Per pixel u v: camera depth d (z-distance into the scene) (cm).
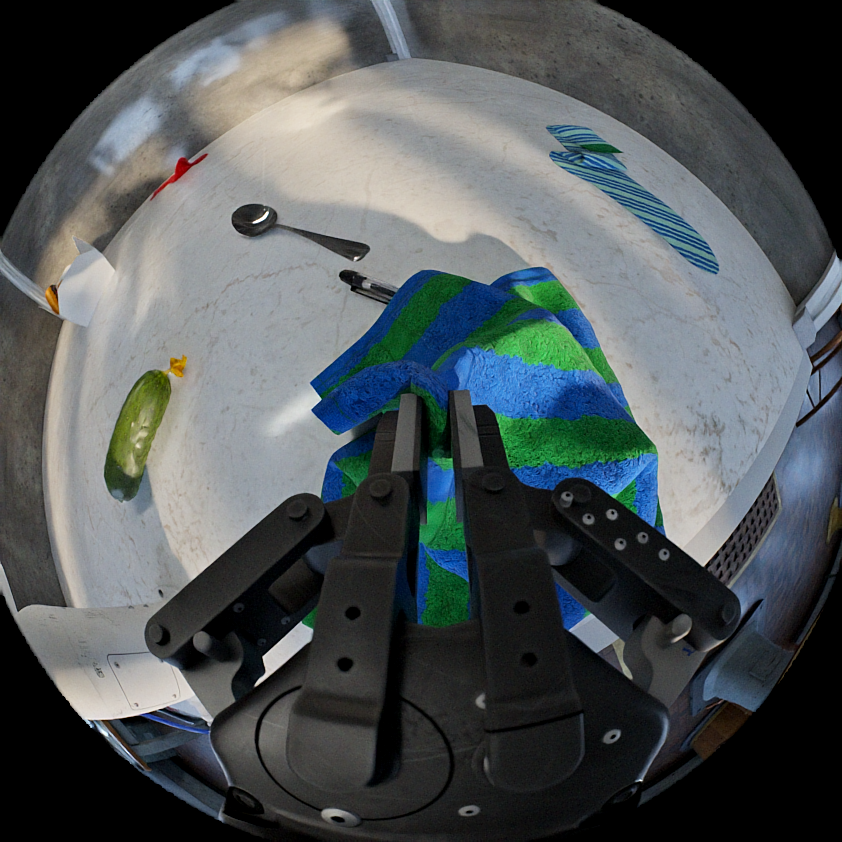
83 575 23.9
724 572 58.1
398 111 31.9
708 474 14.6
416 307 19.2
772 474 59.2
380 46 43.1
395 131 29.6
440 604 15.2
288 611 6.3
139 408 20.6
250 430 21.7
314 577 7.2
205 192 37.3
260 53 28.9
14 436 25.3
